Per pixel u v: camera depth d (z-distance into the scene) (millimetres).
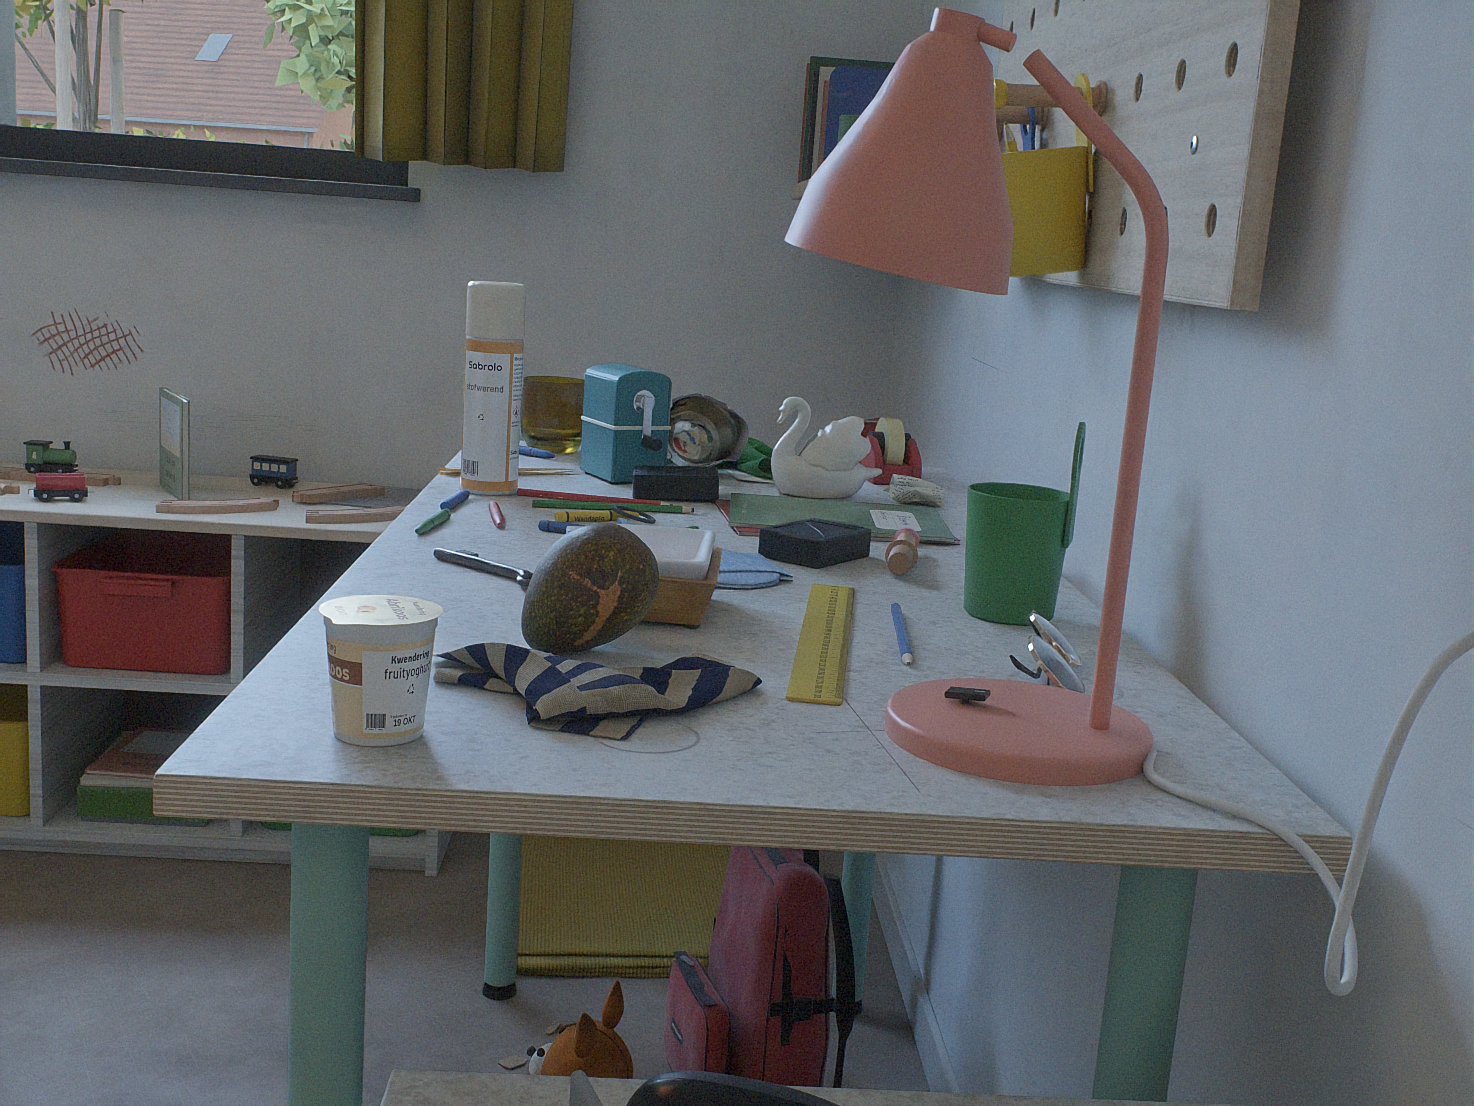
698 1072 617
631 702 852
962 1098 736
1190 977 1030
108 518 2163
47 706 2250
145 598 2225
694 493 1555
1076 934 1298
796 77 2457
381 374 2525
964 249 806
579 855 2369
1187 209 1001
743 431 1735
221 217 2465
